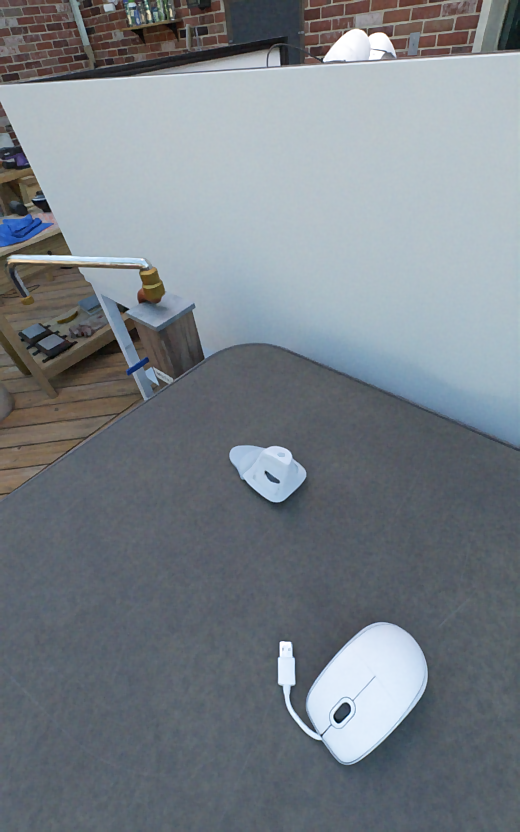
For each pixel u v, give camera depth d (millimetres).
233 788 283
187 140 682
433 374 625
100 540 439
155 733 309
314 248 635
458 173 436
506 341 513
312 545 416
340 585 383
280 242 678
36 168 1158
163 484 490
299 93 502
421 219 493
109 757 301
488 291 490
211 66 1474
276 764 291
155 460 521
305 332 776
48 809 282
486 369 556
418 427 532
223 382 636
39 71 4364
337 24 2815
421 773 281
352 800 274
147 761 297
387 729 278
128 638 362
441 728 299
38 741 311
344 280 633
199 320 1039
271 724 308
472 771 280
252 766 291
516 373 530
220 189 699
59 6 4264
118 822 274
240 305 871
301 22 2986
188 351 778
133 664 346
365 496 457
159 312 715
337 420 553
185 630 363
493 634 343
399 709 283
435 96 408
